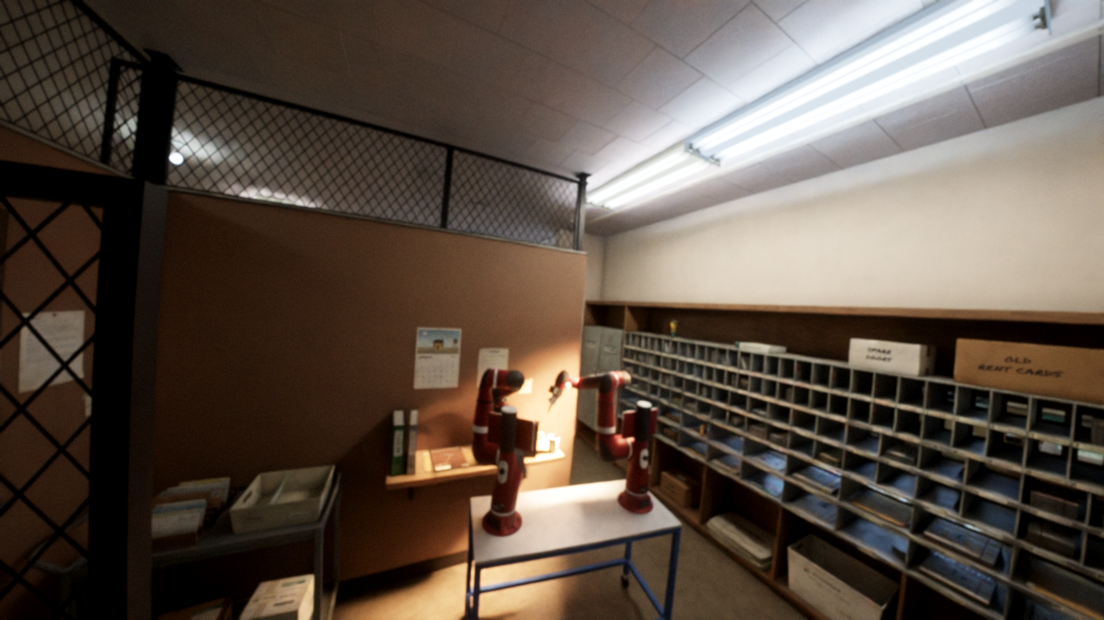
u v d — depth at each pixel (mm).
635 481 1666
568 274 2351
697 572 2092
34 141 896
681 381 2958
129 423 302
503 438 1453
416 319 1882
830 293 2006
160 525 1086
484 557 1259
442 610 1707
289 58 1349
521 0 1033
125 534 301
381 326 1795
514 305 2166
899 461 1481
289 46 1279
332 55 1325
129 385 301
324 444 1679
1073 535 1167
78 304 1072
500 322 2124
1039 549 1083
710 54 1191
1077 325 1157
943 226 1546
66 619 291
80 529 1109
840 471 1682
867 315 1678
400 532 1870
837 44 1078
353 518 1751
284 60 1362
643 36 1140
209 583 1459
